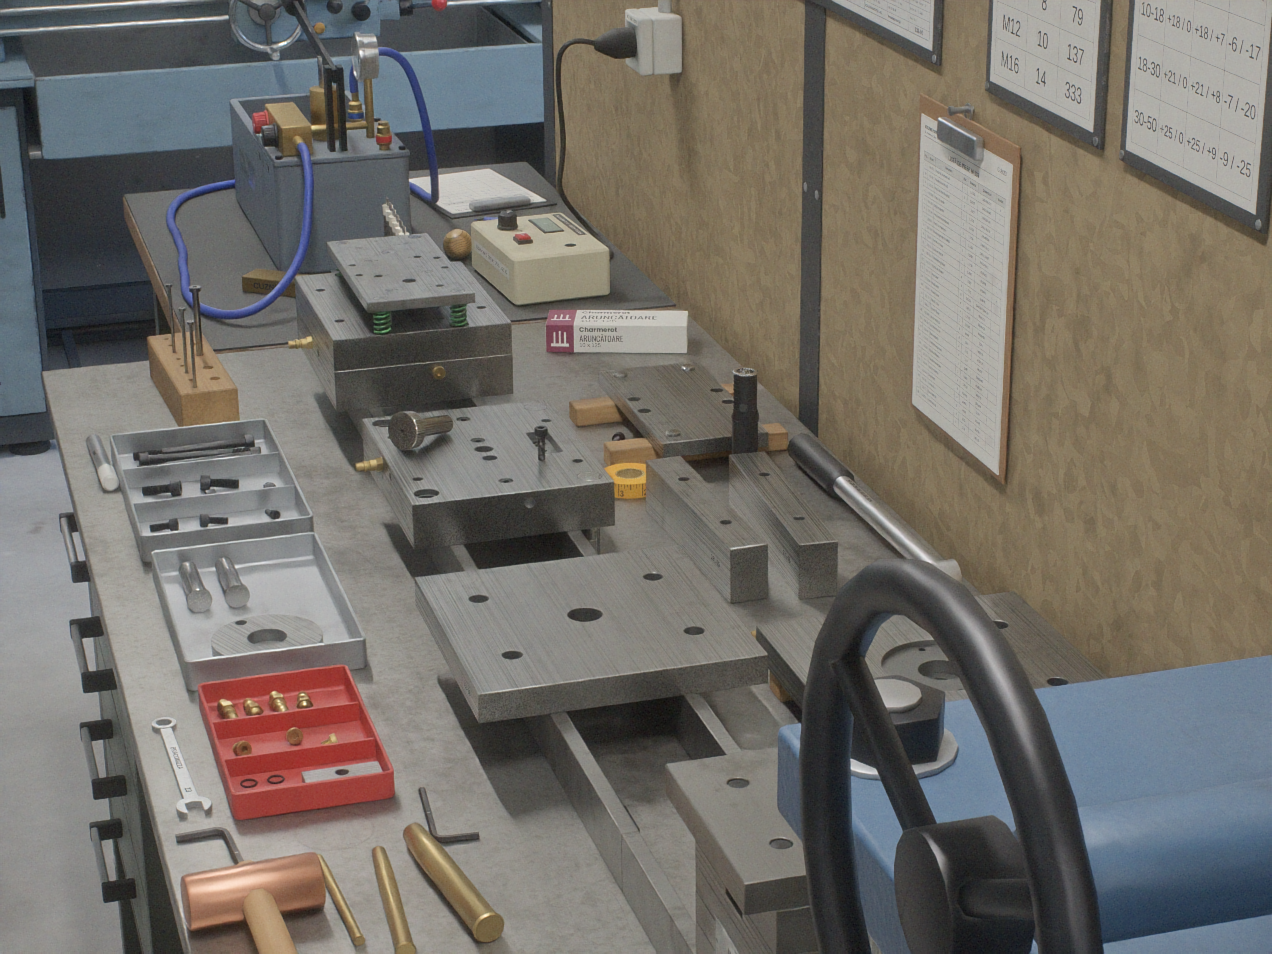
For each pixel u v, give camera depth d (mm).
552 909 1892
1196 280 2007
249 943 1852
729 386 2912
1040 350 2300
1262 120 1870
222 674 2240
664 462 2593
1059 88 2188
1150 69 2027
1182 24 1969
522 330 3181
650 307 3269
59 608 4369
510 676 2084
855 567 2481
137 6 4912
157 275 3428
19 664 4163
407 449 2507
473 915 1849
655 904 1822
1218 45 1919
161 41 5346
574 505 2433
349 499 2658
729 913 1594
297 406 2927
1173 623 2110
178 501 2595
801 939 1510
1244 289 1936
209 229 3624
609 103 3584
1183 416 2053
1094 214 2165
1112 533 2201
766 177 2972
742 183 3059
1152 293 2080
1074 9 2144
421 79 4967
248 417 2894
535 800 2049
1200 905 809
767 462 2591
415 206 3729
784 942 1508
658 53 3213
